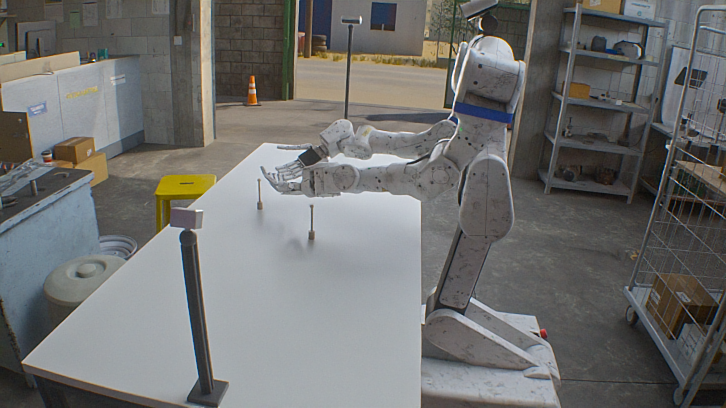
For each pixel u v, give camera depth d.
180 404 0.773
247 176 1.894
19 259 1.558
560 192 4.389
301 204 1.657
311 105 7.603
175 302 1.058
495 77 1.017
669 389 1.904
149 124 5.014
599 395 1.890
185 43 4.621
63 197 1.799
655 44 4.042
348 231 1.479
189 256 0.682
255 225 1.475
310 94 8.633
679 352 1.863
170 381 0.822
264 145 2.335
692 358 1.758
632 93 4.251
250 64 7.858
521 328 1.653
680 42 3.993
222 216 1.521
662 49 3.655
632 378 1.987
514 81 1.014
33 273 1.642
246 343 0.948
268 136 5.599
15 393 1.619
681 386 1.707
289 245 1.366
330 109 7.364
